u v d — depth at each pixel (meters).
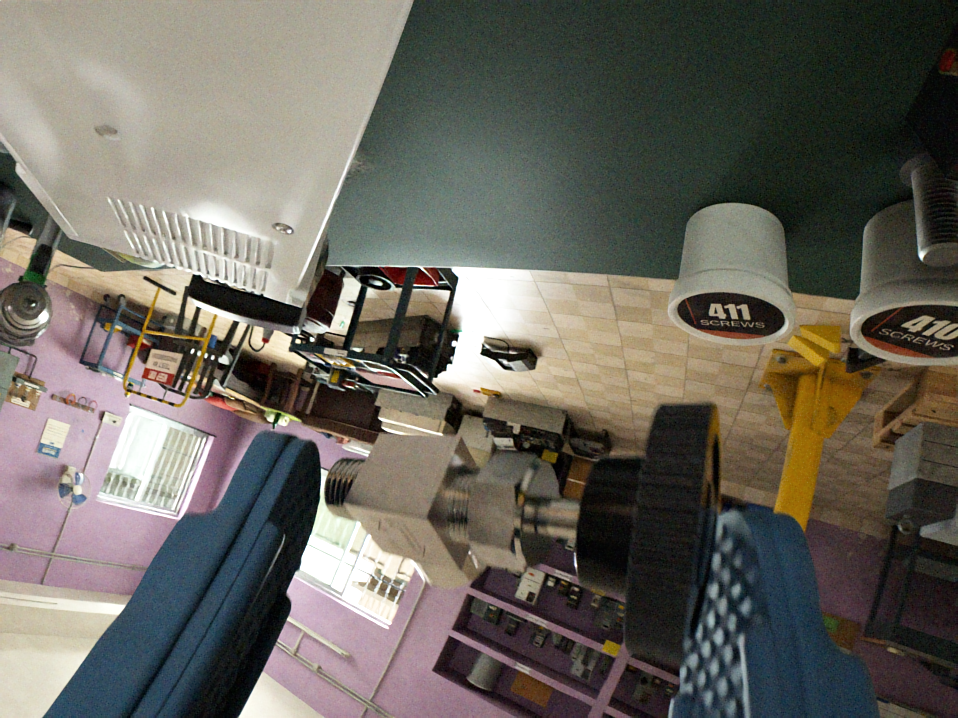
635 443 2.719
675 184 0.198
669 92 0.152
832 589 1.497
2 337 0.517
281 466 0.087
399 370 1.634
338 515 0.103
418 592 4.270
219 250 0.306
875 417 0.834
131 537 6.370
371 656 4.421
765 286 0.157
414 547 0.086
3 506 5.443
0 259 4.933
